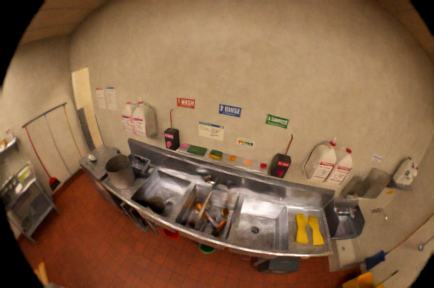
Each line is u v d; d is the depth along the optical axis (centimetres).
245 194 122.4
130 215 133.0
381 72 45.3
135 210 124.6
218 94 88.3
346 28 42.3
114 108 118.5
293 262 102.9
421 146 44.1
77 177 169.5
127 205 128.0
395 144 61.5
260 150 101.8
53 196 102.2
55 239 55.8
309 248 76.5
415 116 40.4
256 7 53.3
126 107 94.9
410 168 49.6
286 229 94.9
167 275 100.7
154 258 114.9
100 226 120.9
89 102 177.8
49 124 95.5
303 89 72.6
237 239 108.3
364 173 85.2
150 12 62.5
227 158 104.8
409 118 45.3
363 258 86.5
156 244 132.2
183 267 114.8
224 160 102.2
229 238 84.0
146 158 135.6
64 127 130.4
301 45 59.4
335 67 58.9
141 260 106.7
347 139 78.0
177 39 73.2
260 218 130.5
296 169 102.1
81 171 180.8
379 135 66.0
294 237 86.7
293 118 83.6
